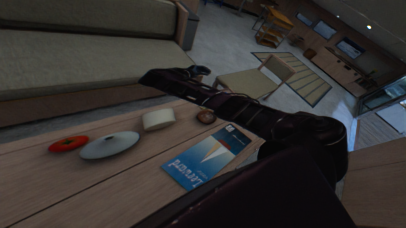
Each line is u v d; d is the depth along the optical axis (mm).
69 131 413
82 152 369
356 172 1268
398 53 2282
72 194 341
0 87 439
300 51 4043
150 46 880
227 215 59
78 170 371
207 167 522
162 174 449
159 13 851
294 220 70
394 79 3134
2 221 280
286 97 1808
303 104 1902
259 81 1205
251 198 68
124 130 480
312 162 104
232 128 696
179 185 450
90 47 677
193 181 472
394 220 759
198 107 688
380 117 3318
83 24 685
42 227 295
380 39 2157
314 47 4087
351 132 2024
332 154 152
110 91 678
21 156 343
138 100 875
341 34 3601
